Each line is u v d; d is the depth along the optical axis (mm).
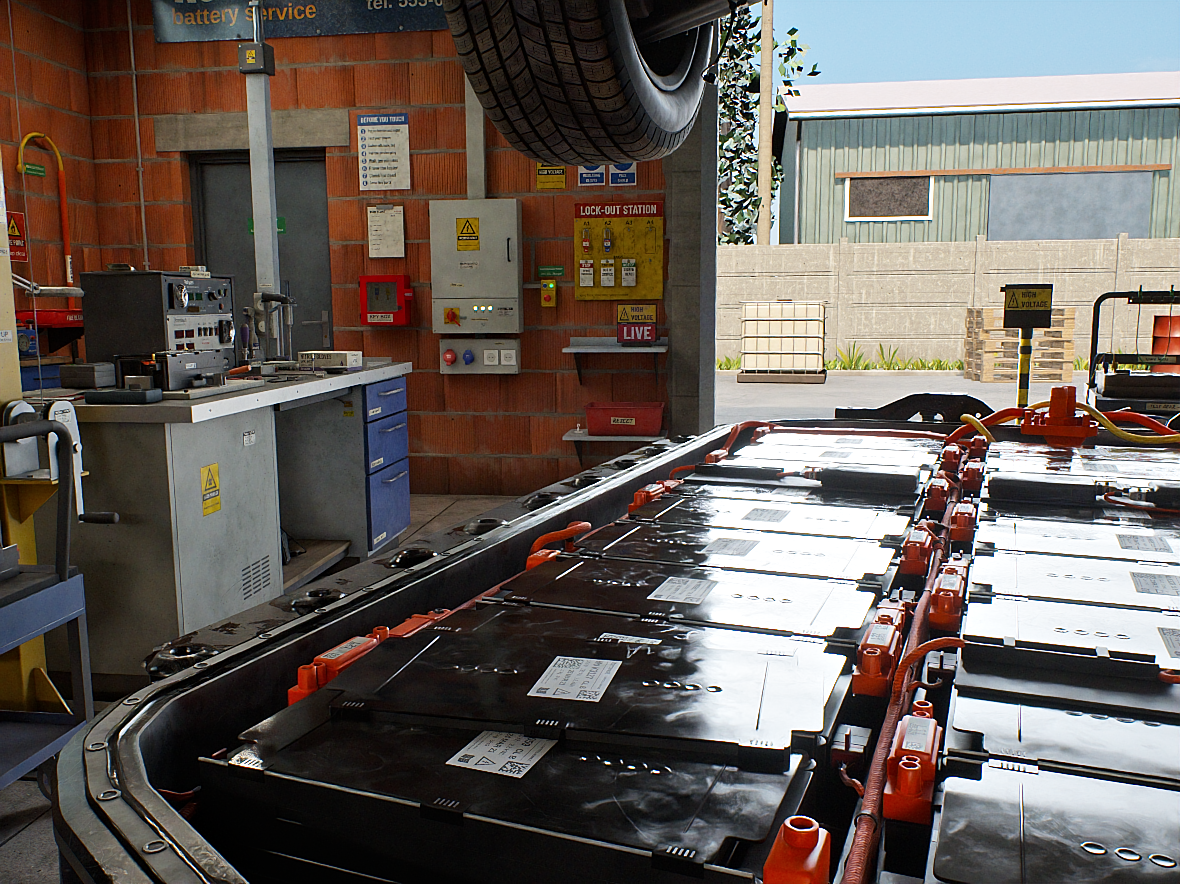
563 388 5864
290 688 816
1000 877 482
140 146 6009
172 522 2866
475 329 5732
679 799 559
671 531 1207
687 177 5577
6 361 2551
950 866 491
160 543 2874
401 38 5704
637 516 1421
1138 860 495
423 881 564
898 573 1127
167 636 2913
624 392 5818
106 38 5944
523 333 5850
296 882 594
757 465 1681
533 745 628
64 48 5780
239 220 6143
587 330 5796
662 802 556
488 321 5715
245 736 646
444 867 557
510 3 1499
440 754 618
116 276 3509
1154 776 582
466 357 5785
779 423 2243
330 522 4290
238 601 3265
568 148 1736
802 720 643
